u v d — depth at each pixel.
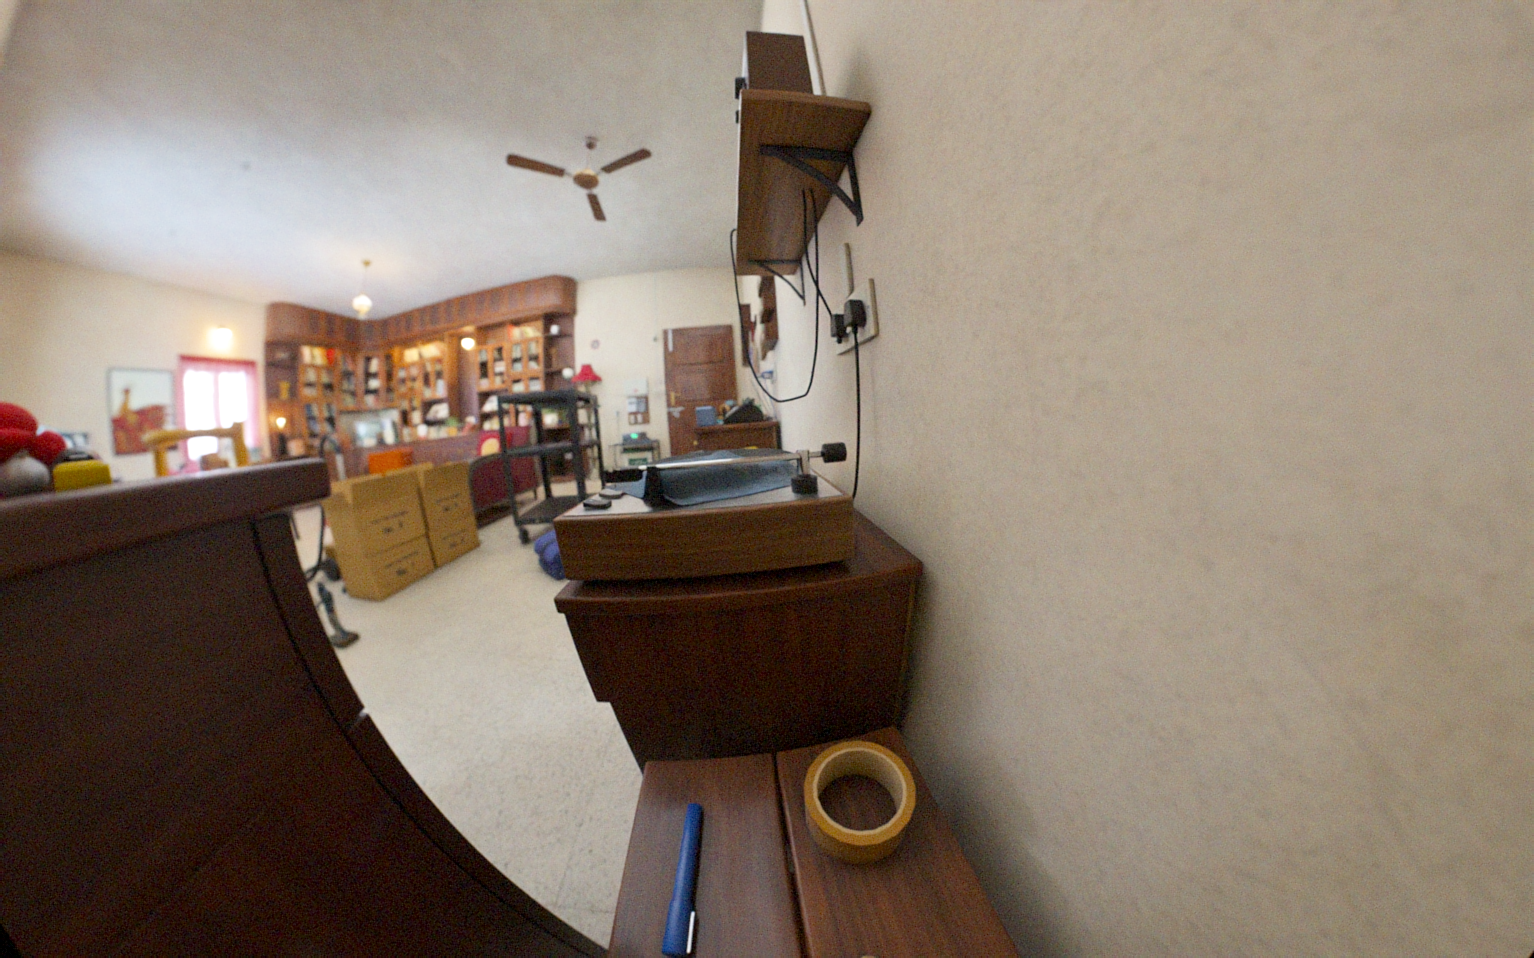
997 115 0.153
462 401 3.993
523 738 0.510
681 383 4.474
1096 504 0.142
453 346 3.805
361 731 0.073
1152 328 0.101
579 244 3.164
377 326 3.247
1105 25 0.060
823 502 0.321
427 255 2.372
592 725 0.595
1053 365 0.168
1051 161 0.129
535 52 0.926
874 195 0.370
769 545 0.317
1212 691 0.061
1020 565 0.203
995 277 0.206
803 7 0.420
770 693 0.324
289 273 1.456
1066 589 0.159
